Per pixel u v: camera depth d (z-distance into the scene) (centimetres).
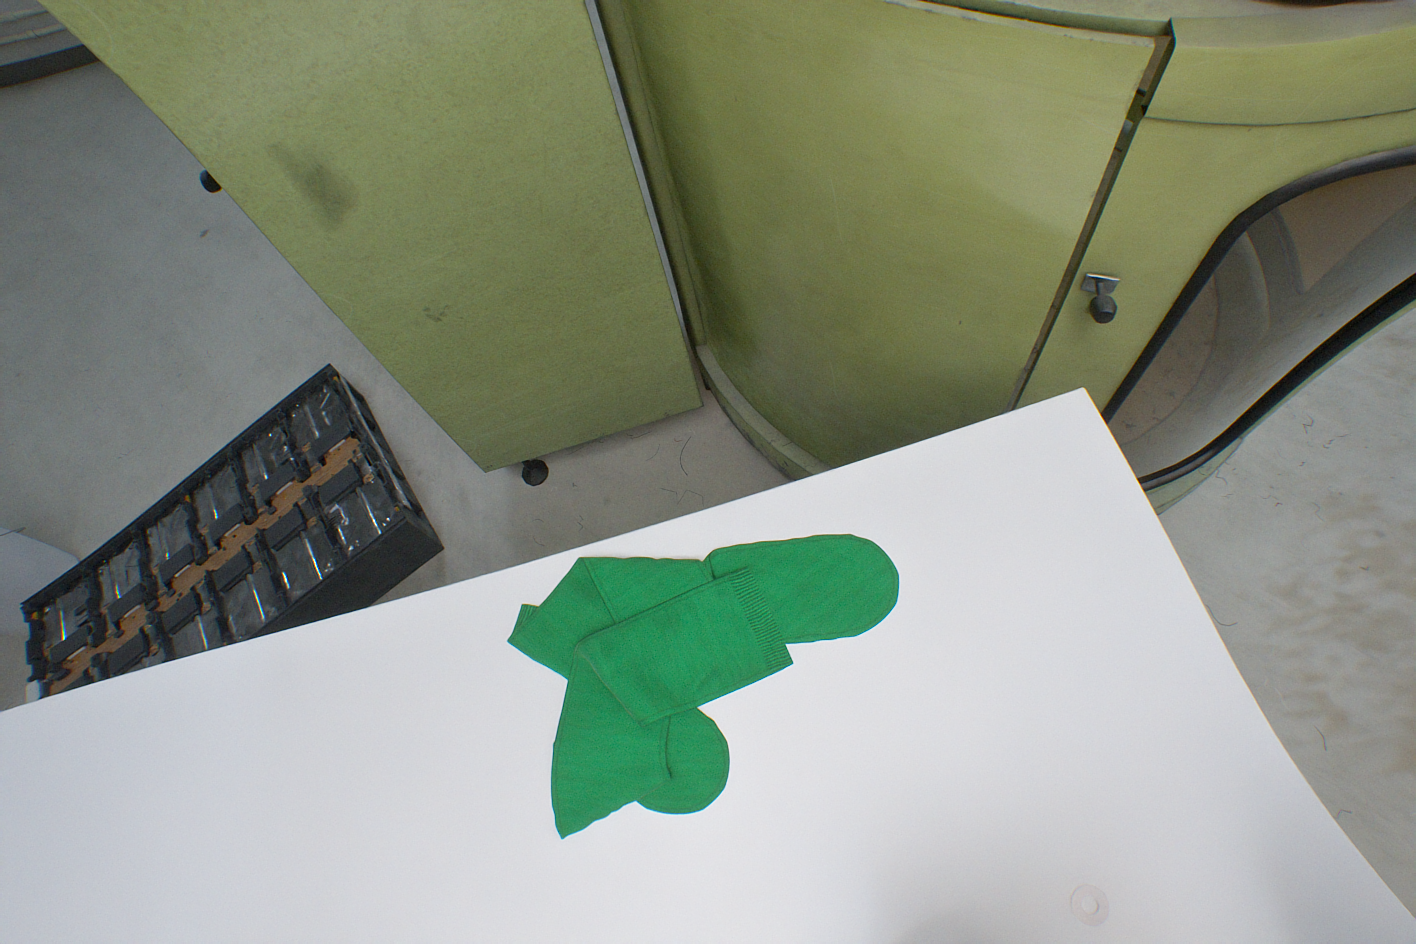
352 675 51.0
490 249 82.7
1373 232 77.1
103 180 252.0
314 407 144.8
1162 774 38.3
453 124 66.3
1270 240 114.8
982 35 40.4
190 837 46.3
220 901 43.7
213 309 191.3
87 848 47.2
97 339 197.9
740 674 46.5
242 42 52.1
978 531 48.5
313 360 170.9
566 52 62.7
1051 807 38.8
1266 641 101.9
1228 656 40.7
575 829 42.5
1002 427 52.0
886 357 79.1
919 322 70.5
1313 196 144.2
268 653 53.0
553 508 138.3
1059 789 39.3
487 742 47.0
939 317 68.2
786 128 59.0
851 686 45.1
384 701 49.6
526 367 104.6
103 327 200.4
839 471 52.6
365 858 43.9
